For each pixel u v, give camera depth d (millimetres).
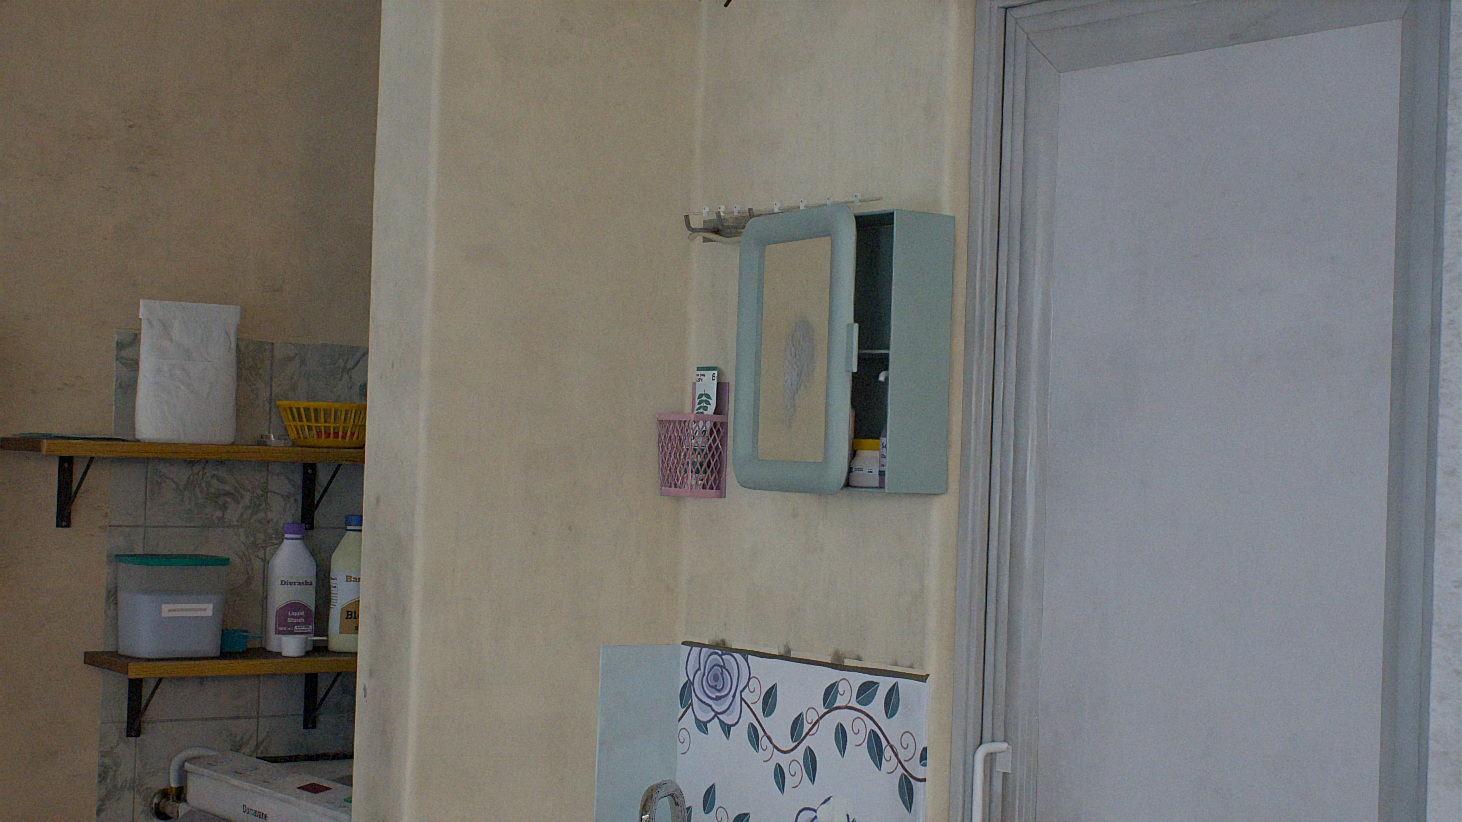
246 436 3694
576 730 2783
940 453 2476
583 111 2783
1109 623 2366
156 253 3608
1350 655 2118
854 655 2597
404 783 2661
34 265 3497
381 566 2726
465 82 2689
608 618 2809
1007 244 2500
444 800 2680
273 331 3723
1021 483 2465
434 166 2670
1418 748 2046
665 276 2853
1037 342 2460
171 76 3621
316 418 3764
